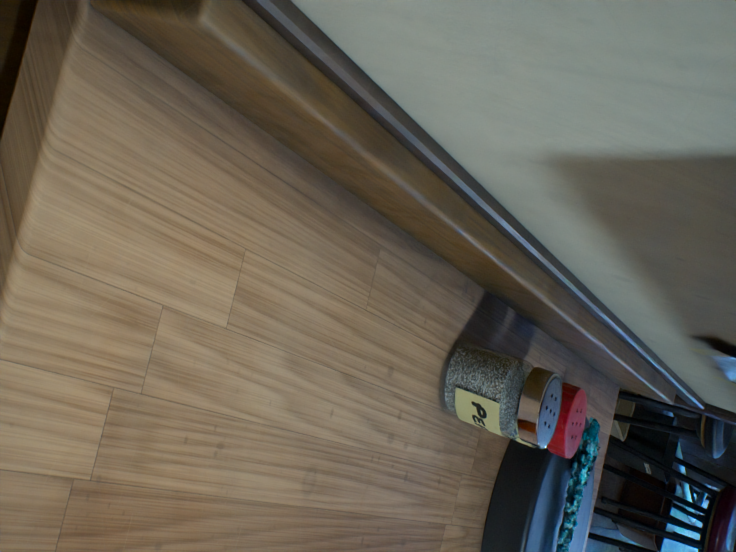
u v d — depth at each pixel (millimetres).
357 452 572
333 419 543
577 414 681
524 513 756
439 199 481
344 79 377
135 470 410
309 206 489
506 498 764
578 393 675
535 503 758
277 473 503
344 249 523
